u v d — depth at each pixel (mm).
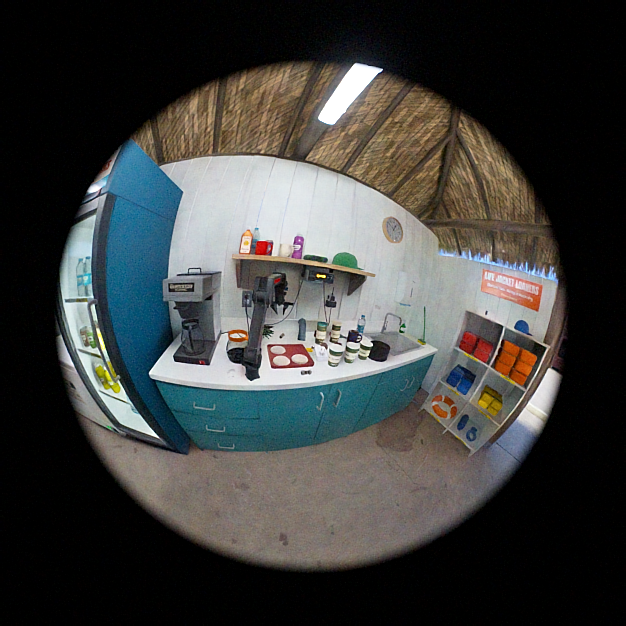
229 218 837
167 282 446
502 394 557
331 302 1236
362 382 858
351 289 1280
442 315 1685
